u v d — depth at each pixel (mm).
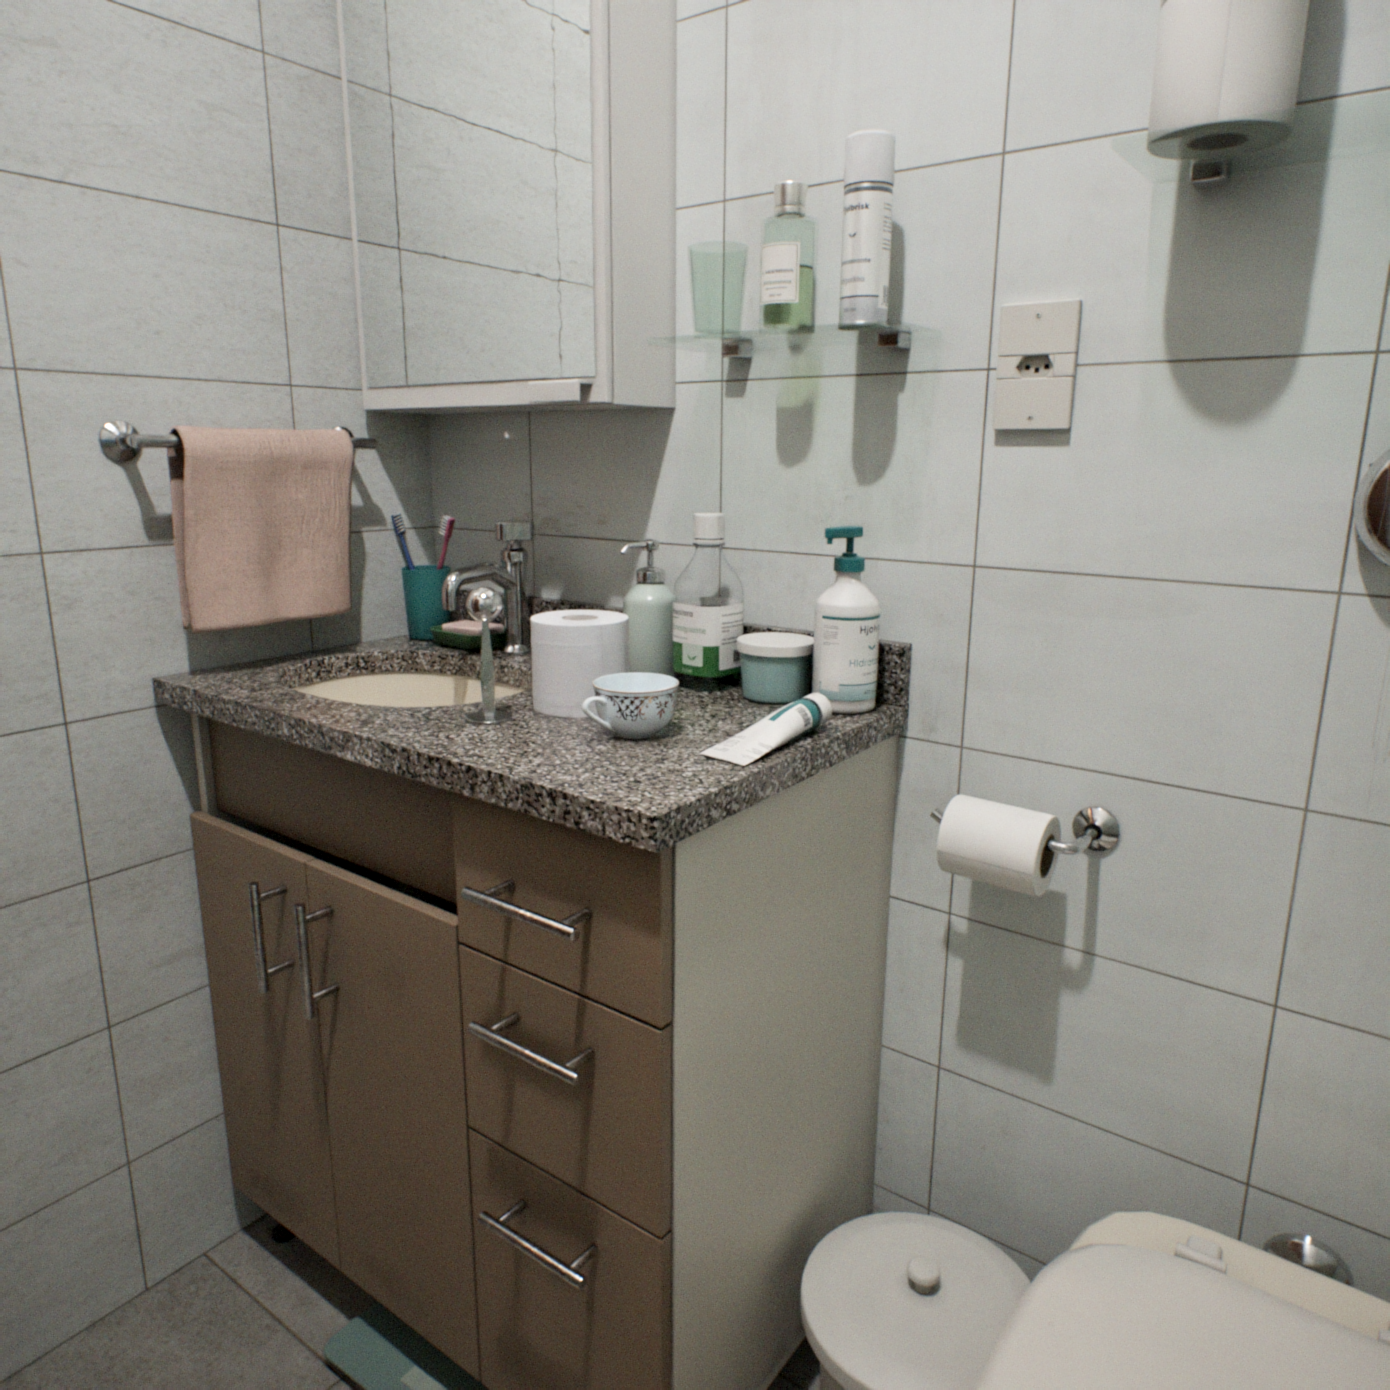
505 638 1406
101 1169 1296
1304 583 890
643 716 969
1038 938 1100
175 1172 1379
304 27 1296
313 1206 1287
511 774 882
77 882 1221
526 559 1380
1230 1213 1030
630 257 1154
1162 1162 1063
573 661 1055
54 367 1123
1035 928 1100
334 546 1343
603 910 866
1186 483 932
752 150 1133
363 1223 1217
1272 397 879
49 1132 1237
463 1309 1117
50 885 1197
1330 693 893
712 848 871
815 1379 1244
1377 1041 921
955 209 1011
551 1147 969
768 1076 1016
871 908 1163
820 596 1092
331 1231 1270
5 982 1173
